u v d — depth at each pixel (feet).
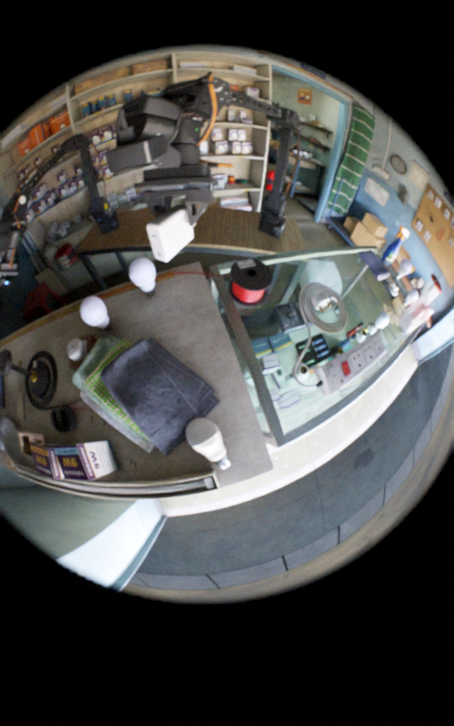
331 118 2.692
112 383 0.984
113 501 1.883
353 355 1.071
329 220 6.108
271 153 8.834
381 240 4.317
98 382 1.033
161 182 0.602
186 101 0.306
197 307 1.426
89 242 2.544
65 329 1.387
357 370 1.018
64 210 3.492
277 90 3.290
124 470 0.904
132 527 1.347
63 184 2.560
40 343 1.330
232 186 4.235
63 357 1.269
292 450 3.217
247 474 0.894
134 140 0.310
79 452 0.639
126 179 3.595
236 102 0.440
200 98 0.293
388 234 4.293
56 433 0.975
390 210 3.539
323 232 6.466
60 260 4.223
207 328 1.348
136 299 1.482
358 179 3.790
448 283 1.578
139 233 2.500
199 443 0.859
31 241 3.427
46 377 1.140
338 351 1.801
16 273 0.944
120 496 0.749
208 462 0.948
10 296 2.956
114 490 0.743
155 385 1.020
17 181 1.633
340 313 1.345
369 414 3.262
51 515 0.706
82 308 1.050
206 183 0.614
